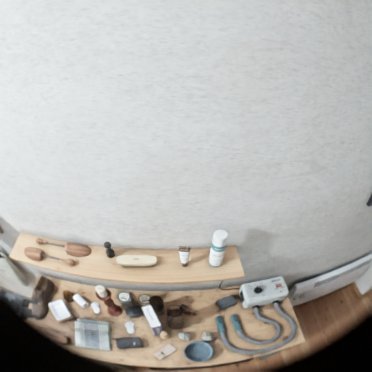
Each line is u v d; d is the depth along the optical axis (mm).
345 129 734
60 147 653
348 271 1164
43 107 599
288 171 771
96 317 766
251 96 652
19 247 705
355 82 667
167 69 601
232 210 812
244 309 885
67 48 546
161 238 840
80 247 785
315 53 618
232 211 814
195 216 806
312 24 583
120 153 680
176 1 535
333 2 557
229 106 657
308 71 638
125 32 552
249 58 609
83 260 747
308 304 1371
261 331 741
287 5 558
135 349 631
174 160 706
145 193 745
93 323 716
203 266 791
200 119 663
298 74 639
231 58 605
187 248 754
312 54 618
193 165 719
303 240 964
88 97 605
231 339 714
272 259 995
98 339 632
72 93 595
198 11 550
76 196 729
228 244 894
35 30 510
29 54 533
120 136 659
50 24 512
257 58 611
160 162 704
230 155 719
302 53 615
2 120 593
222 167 733
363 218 996
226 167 734
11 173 672
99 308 824
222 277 740
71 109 612
